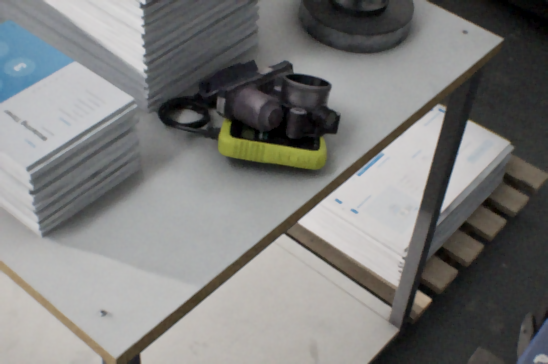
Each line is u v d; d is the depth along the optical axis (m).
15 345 1.622
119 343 0.839
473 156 1.989
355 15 1.197
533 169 2.149
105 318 0.859
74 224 0.942
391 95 1.137
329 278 1.786
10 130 0.894
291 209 0.980
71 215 0.949
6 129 0.895
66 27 1.099
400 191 1.893
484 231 1.990
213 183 1.001
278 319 1.704
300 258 1.818
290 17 1.247
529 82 2.629
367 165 1.944
